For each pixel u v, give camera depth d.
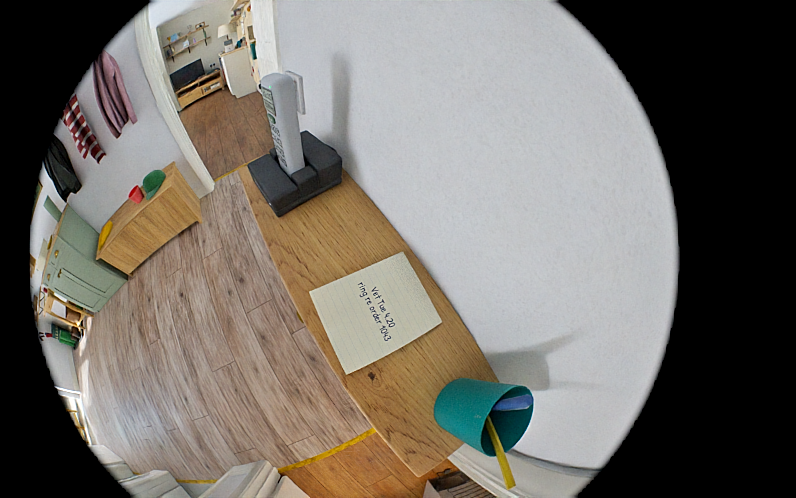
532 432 0.133
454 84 0.093
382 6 0.073
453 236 0.182
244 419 0.771
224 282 1.092
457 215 0.165
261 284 1.109
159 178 0.806
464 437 0.111
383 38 0.104
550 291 0.101
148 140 0.672
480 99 0.086
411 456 0.152
